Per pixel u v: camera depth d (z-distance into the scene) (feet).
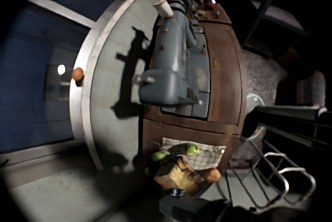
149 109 1.227
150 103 0.406
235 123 0.712
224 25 0.554
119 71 0.934
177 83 0.348
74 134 0.550
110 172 0.808
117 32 0.628
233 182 1.318
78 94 0.617
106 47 0.610
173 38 0.358
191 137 0.978
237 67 0.643
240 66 0.615
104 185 0.601
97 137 0.722
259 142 1.603
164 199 0.226
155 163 1.242
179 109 1.014
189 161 0.981
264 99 1.548
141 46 1.151
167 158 1.133
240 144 2.241
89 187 0.349
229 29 0.535
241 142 2.225
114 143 0.984
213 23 0.641
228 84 0.743
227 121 0.769
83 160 0.479
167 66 0.380
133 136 1.377
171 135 1.095
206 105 0.872
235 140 0.697
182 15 0.343
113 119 0.974
